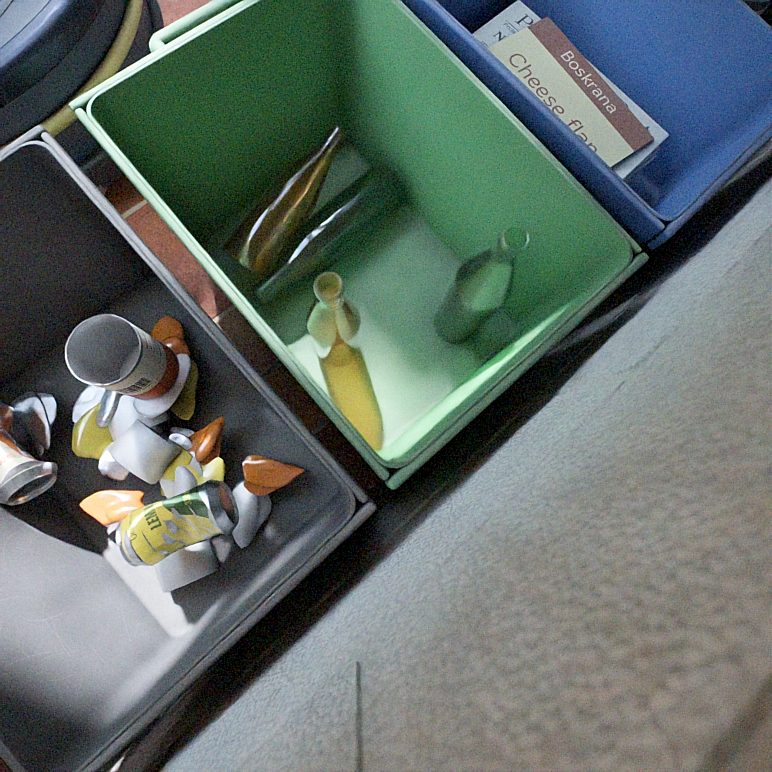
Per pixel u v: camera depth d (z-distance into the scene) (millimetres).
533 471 275
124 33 528
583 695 101
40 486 499
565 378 430
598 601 125
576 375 403
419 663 173
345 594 374
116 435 536
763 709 73
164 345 529
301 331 631
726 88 560
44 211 438
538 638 131
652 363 266
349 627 286
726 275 313
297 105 568
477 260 632
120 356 534
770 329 182
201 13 428
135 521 460
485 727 116
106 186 638
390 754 138
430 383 635
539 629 134
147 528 463
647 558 124
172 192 538
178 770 298
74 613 449
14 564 431
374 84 548
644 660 96
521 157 446
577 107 602
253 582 466
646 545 129
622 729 86
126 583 550
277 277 641
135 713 319
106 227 503
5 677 341
